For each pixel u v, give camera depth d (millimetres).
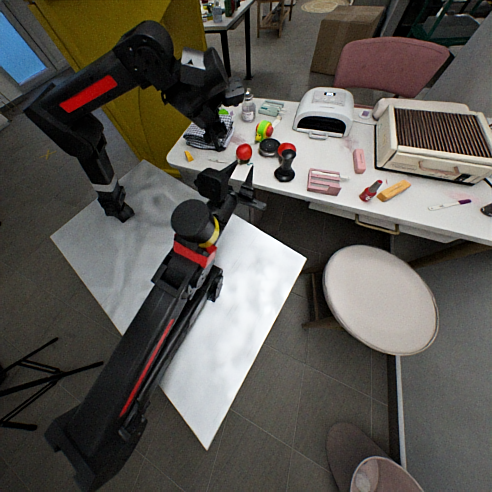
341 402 843
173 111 1143
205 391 412
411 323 558
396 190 528
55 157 2110
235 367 428
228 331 467
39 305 1238
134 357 251
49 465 845
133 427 263
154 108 1140
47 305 1231
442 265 757
